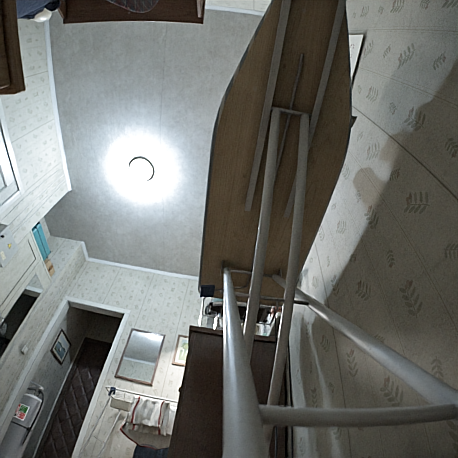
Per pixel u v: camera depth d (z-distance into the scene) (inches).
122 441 88.43
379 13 25.16
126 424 82.31
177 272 158.08
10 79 9.54
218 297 42.34
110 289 145.04
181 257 150.22
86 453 82.07
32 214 102.91
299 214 21.51
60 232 148.64
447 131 15.56
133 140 110.71
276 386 18.96
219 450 33.82
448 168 15.46
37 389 78.91
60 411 123.78
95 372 145.56
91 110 103.27
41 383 115.09
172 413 88.33
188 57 88.59
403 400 15.84
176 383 110.76
